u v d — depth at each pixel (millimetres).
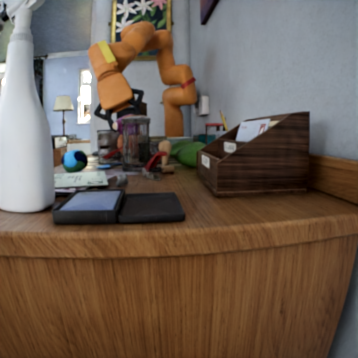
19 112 288
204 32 1288
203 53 1341
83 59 4947
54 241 245
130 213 305
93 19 1659
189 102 1252
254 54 692
